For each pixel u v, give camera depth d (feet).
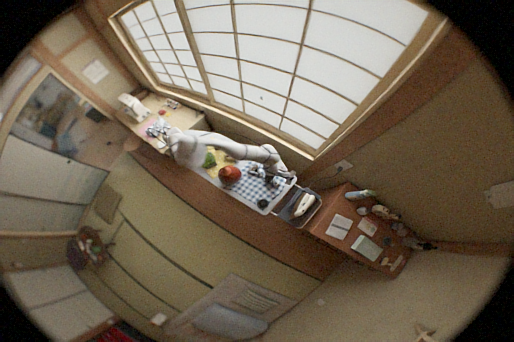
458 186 0.827
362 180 2.555
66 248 4.404
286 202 3.162
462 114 0.360
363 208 2.543
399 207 2.303
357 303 2.502
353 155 2.137
